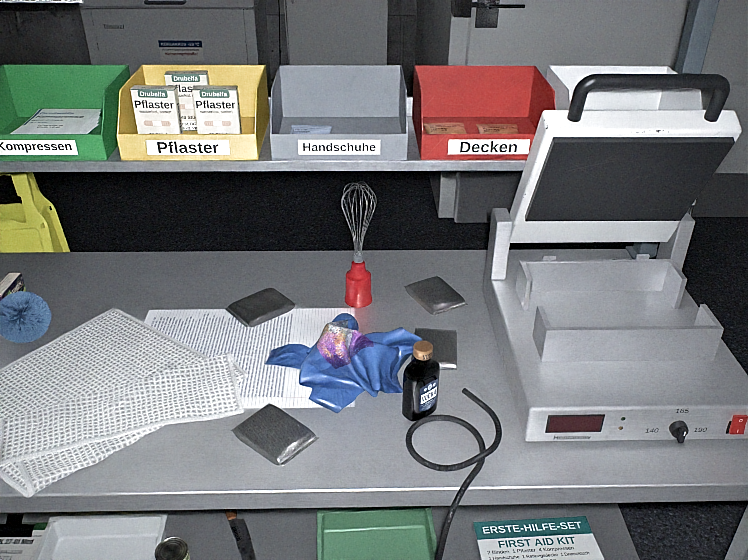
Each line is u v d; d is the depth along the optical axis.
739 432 1.133
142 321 1.433
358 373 1.234
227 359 1.307
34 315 1.333
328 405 1.207
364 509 1.799
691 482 1.094
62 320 1.433
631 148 1.140
